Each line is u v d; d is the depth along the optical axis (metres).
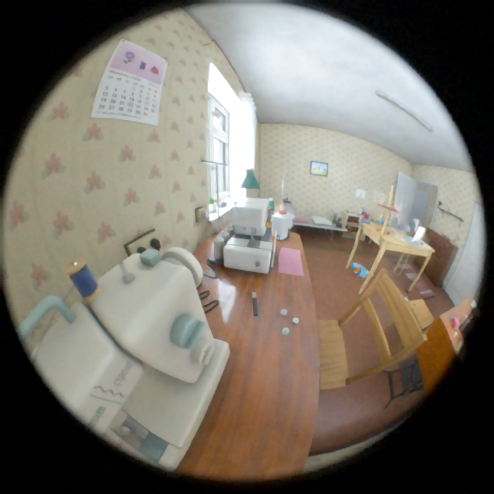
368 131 1.329
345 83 0.495
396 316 0.220
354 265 1.617
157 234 0.492
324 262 1.874
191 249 0.805
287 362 0.244
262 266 0.550
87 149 0.151
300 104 1.325
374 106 0.594
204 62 0.348
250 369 0.235
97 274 0.257
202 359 0.140
